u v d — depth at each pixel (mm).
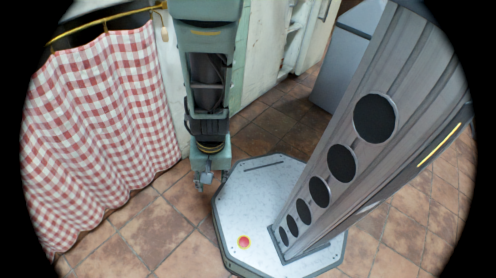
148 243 812
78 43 830
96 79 484
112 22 724
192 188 1008
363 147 245
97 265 720
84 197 670
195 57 222
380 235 936
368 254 869
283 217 545
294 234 486
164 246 813
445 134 194
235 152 1193
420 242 918
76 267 697
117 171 770
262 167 814
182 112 905
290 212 485
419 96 168
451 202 1101
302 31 1507
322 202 351
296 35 1555
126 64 547
